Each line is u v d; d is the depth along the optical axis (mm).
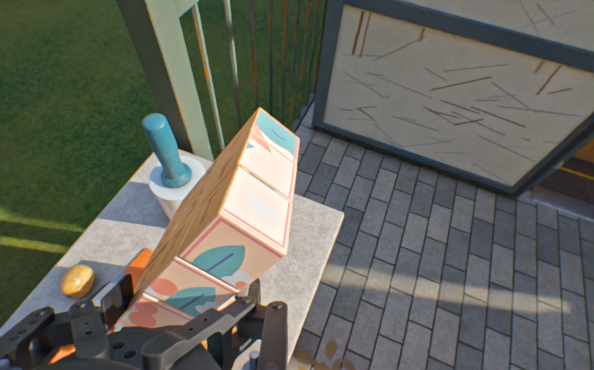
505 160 1528
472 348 1284
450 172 1695
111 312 204
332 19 1318
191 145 721
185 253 184
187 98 641
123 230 594
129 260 564
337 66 1492
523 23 1088
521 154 1471
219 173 234
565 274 1477
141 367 140
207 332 158
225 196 175
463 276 1443
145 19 489
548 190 1726
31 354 176
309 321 1303
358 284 1396
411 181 1710
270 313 178
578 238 1583
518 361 1268
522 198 1693
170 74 568
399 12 1200
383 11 1219
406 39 1278
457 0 1111
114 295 207
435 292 1397
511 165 1537
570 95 1203
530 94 1255
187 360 145
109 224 599
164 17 506
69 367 105
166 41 529
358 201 1624
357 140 1778
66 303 521
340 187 1663
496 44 1157
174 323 224
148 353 137
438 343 1287
